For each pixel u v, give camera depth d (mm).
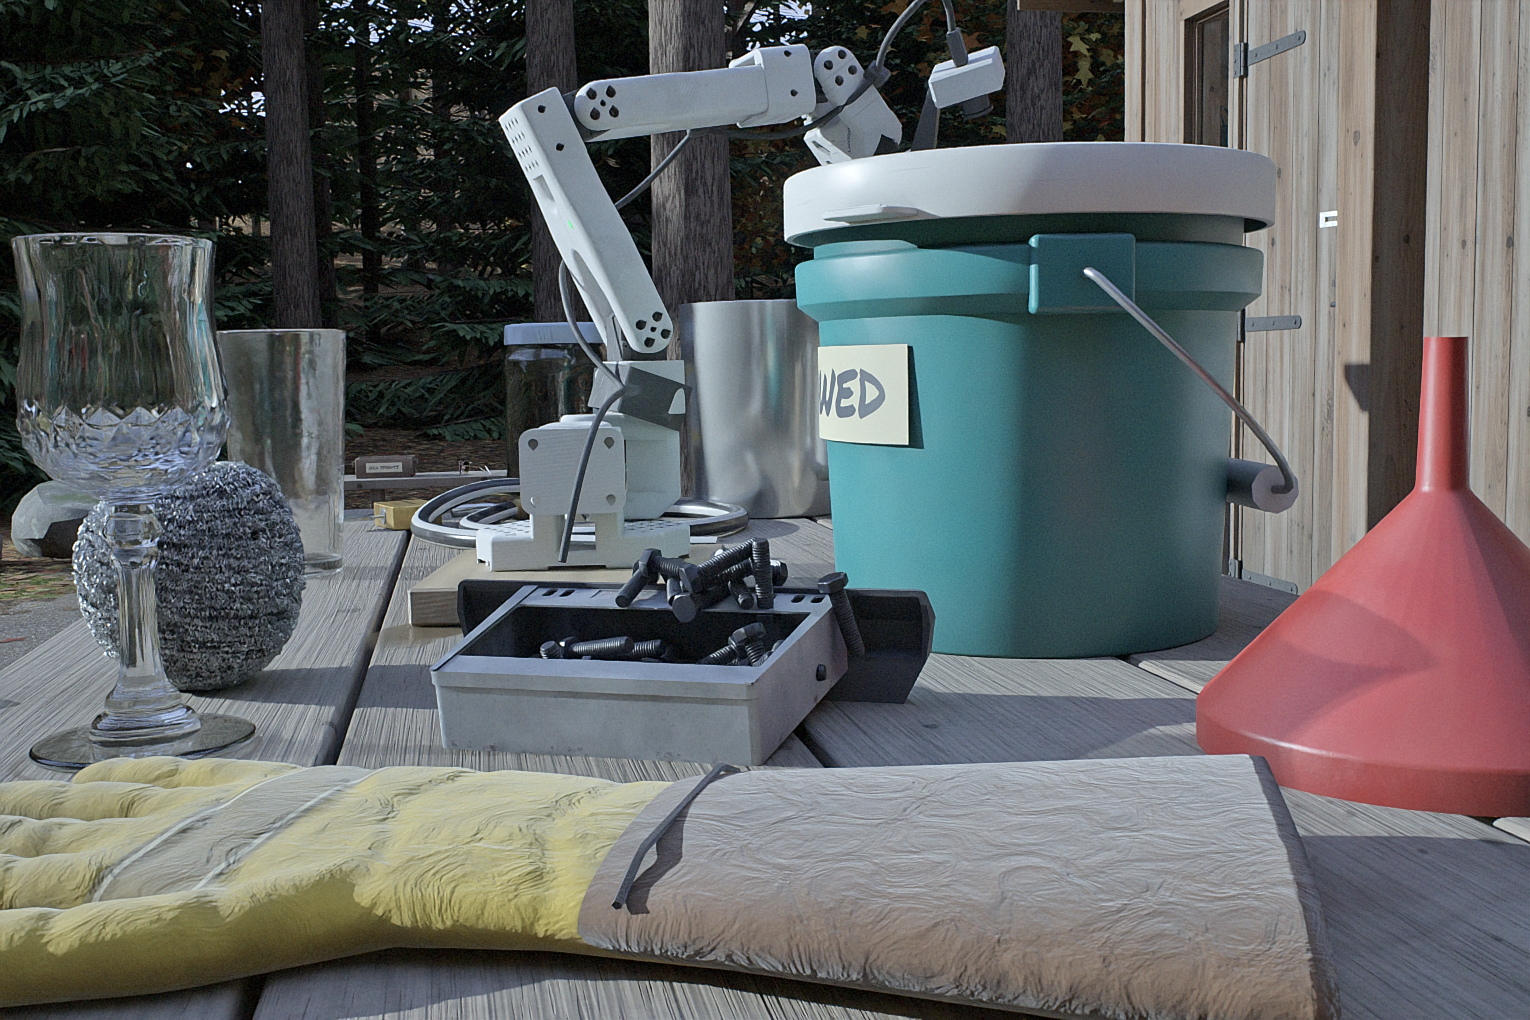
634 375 779
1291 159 4348
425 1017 281
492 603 570
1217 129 4979
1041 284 565
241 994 300
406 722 515
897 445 612
